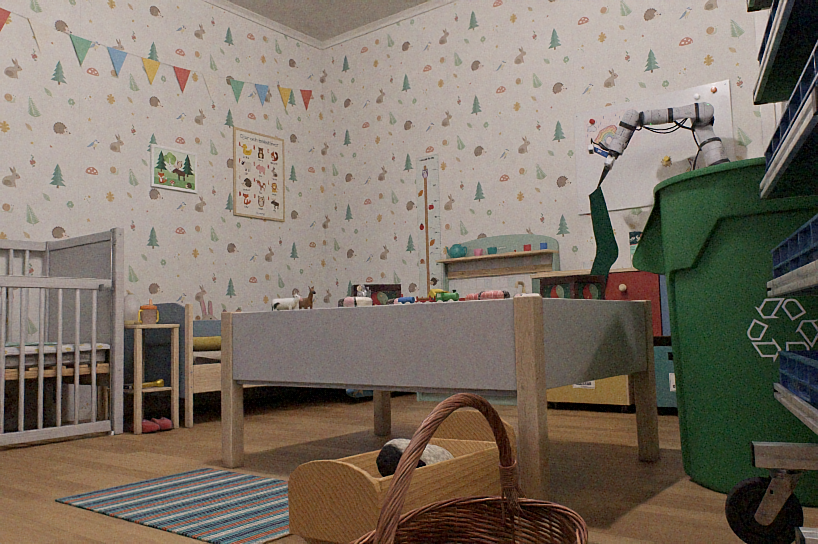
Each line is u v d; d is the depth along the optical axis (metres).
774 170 1.105
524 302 1.557
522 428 1.545
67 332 3.235
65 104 3.551
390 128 4.645
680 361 1.834
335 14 4.600
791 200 1.556
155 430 2.958
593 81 3.782
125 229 3.764
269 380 2.068
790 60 1.112
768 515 1.248
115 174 3.740
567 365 1.675
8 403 3.239
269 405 3.934
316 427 3.002
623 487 1.770
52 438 2.733
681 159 3.465
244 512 1.605
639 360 2.060
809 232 0.954
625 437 2.529
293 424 3.117
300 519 1.268
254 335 2.119
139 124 3.874
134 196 3.819
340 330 1.903
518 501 0.914
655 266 1.923
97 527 1.532
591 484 1.812
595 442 2.442
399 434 2.743
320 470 1.241
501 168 4.109
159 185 3.931
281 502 1.689
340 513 1.205
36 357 2.753
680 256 1.767
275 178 4.626
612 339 1.907
